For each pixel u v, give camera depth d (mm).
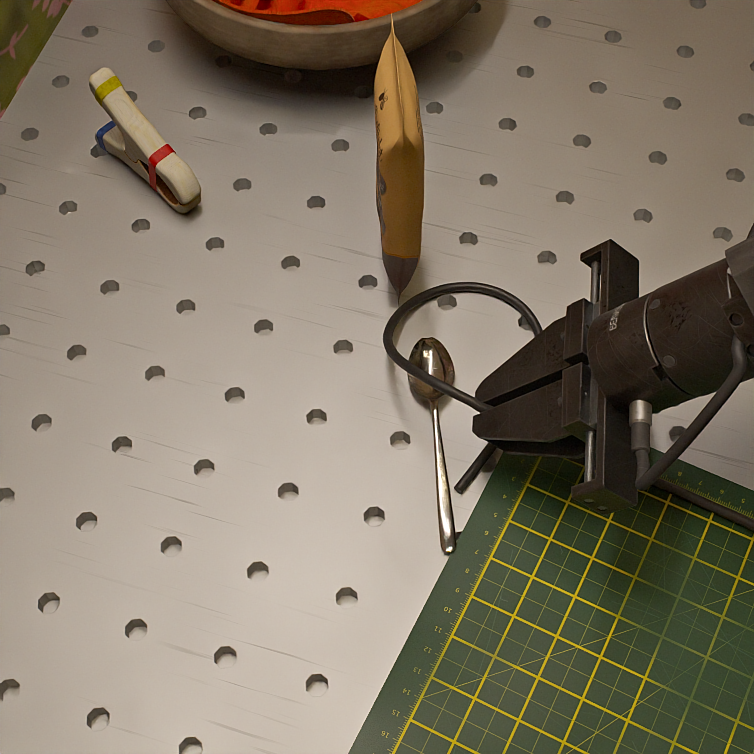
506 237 820
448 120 872
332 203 837
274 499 728
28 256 819
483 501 722
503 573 700
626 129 865
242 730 661
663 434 745
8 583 705
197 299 800
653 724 656
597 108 875
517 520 716
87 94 890
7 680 679
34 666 680
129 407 761
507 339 781
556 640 680
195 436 750
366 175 849
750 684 666
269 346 781
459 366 771
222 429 752
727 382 562
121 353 780
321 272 809
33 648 685
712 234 819
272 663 679
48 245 823
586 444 631
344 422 753
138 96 888
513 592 694
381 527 718
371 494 729
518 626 684
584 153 855
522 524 714
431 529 717
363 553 710
